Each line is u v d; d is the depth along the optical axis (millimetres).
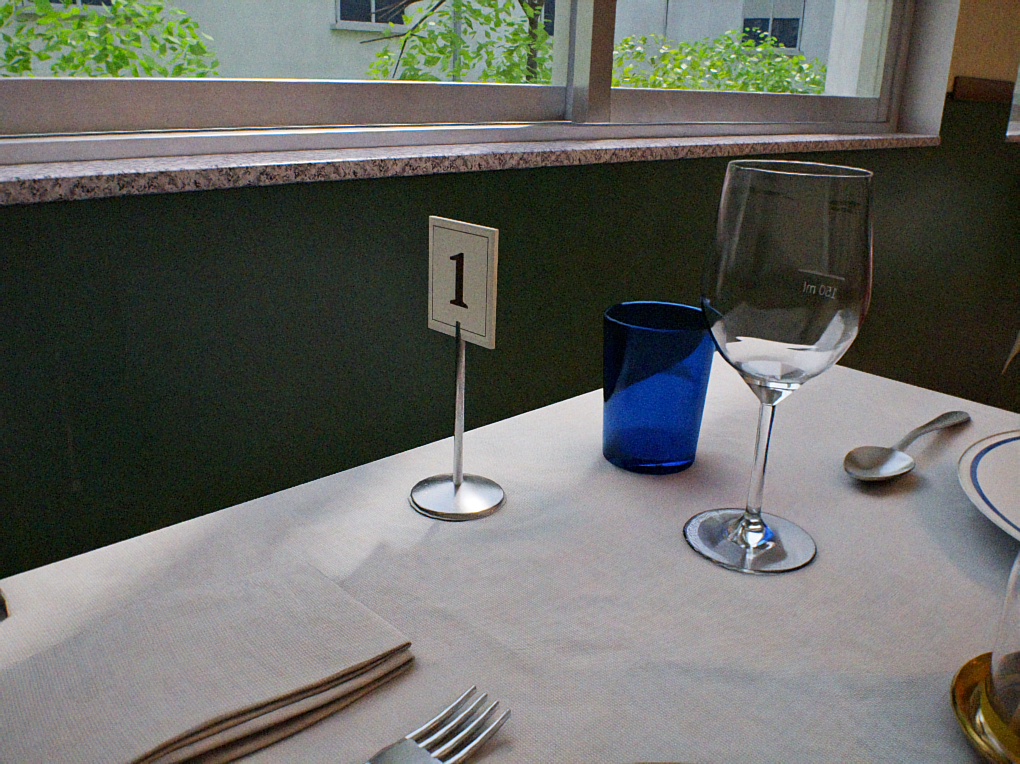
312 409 838
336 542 482
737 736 349
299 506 520
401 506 525
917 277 1791
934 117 1686
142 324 701
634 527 511
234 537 483
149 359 713
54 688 344
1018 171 2074
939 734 352
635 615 427
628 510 530
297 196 768
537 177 965
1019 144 2032
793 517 529
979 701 362
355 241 822
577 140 1106
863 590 454
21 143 681
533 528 505
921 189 1693
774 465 600
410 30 7096
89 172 641
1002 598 449
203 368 749
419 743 340
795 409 704
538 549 483
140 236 682
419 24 7203
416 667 383
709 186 1194
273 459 822
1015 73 1900
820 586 456
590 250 1057
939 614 434
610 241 1079
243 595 408
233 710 337
